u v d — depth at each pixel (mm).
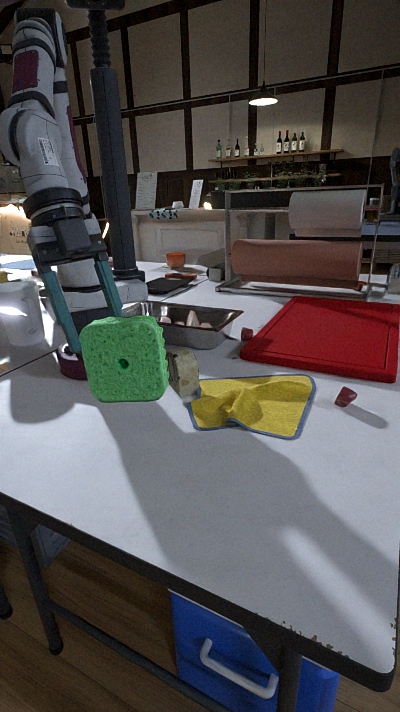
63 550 1287
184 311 1075
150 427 635
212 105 5887
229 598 364
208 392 735
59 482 521
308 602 358
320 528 434
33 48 490
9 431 640
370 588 368
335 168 5433
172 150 6451
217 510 465
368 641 325
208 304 1309
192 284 1600
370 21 4675
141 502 482
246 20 5268
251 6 5179
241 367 835
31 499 494
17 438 621
